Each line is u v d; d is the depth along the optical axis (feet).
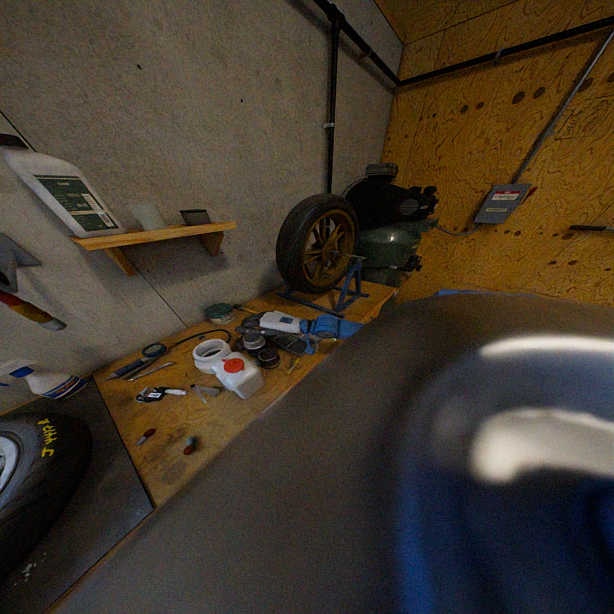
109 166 1.673
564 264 4.278
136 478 1.395
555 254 4.260
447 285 6.028
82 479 1.396
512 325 0.253
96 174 1.641
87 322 2.058
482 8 3.016
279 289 4.156
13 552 1.005
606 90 2.879
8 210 1.415
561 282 4.491
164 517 0.168
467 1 3.048
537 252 4.403
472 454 0.175
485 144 3.847
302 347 2.560
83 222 1.486
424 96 3.902
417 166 4.646
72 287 1.850
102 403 1.911
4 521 1.015
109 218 1.586
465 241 5.045
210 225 1.974
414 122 4.211
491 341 0.232
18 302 0.888
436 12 3.255
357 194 4.161
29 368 1.709
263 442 0.195
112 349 2.360
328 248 2.916
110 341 2.303
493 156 3.886
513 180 3.848
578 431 0.190
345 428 0.172
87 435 1.561
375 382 0.214
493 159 3.910
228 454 0.211
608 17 2.520
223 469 0.187
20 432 1.390
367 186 3.888
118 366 2.350
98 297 2.030
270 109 2.429
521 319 0.263
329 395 0.221
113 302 2.147
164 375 2.216
